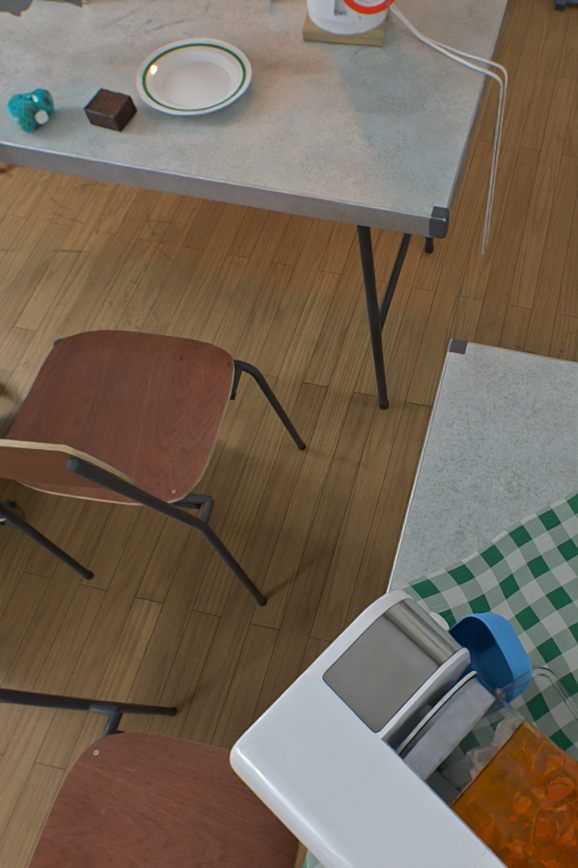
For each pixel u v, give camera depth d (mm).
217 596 1475
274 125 1021
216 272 1844
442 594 726
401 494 1582
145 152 993
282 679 1406
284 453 1620
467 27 1126
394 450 1629
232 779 916
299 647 1434
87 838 884
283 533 1538
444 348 1752
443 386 834
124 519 1545
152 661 1416
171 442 1125
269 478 1593
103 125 1005
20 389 1682
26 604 1460
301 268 1854
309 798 480
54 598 1467
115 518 1545
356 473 1602
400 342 1758
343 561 1513
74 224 1907
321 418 1661
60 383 1168
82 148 994
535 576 736
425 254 1882
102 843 882
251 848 882
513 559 744
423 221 960
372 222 984
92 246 1875
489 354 855
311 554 1518
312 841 479
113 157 987
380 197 963
